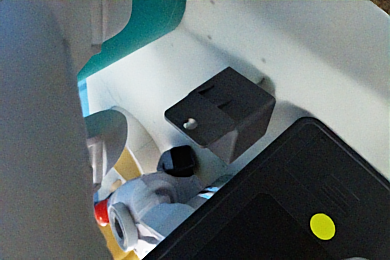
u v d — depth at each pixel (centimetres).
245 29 17.4
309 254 13.7
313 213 14.6
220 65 20.3
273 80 17.9
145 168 32.9
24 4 5.0
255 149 22.4
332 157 16.1
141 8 17.3
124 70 29.6
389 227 14.9
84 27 9.5
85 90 39.8
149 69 26.5
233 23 17.8
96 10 11.7
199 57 21.3
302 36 15.3
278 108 18.8
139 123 33.2
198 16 19.4
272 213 14.3
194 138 14.6
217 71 20.8
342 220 14.7
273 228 14.0
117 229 23.8
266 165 15.3
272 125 19.9
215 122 15.1
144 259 12.5
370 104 14.7
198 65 21.8
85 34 9.6
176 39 22.0
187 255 12.8
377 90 14.1
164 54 23.9
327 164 15.9
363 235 14.5
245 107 16.3
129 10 13.8
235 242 13.4
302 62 16.0
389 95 13.9
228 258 13.1
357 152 16.6
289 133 16.2
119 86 32.2
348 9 13.2
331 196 15.2
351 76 14.6
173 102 26.6
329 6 13.7
